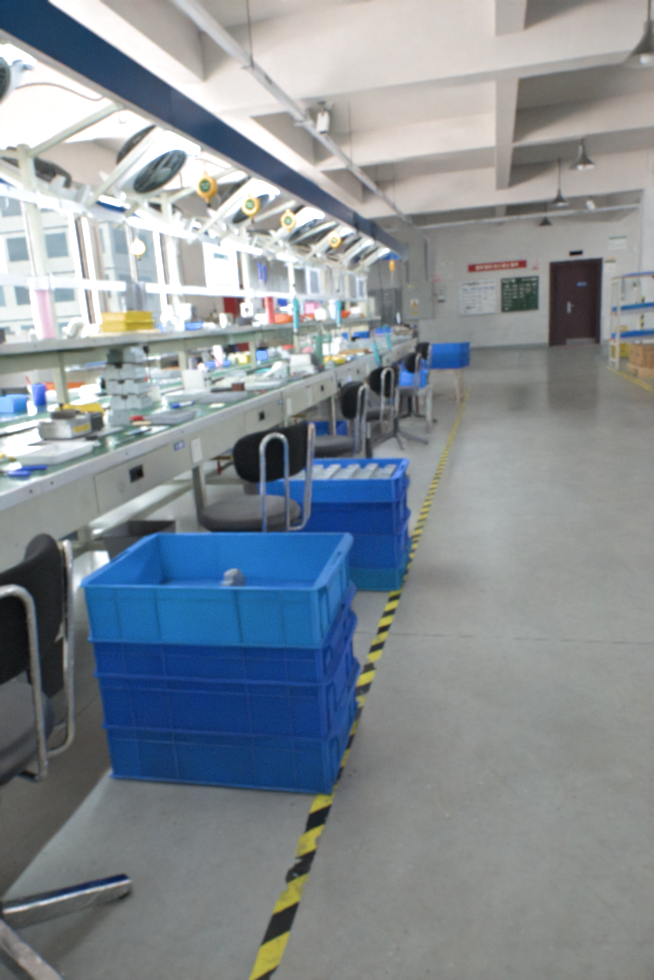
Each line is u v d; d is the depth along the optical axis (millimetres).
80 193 3546
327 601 1699
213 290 4769
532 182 13081
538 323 18796
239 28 6160
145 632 1692
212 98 6354
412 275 19215
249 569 2039
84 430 2502
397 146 9851
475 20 5746
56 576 1118
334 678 1661
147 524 3125
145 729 1753
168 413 2929
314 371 4763
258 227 14407
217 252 4852
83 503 2031
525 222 18265
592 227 17948
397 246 9189
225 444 3096
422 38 5863
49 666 2222
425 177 13470
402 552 3073
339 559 1748
